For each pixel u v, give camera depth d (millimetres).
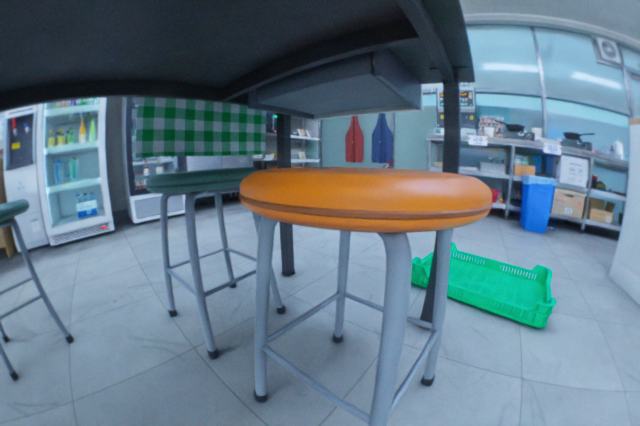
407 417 355
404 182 160
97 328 509
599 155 1144
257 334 352
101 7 129
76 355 370
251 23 292
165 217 586
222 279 942
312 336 627
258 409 383
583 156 1285
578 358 334
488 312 661
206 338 504
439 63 350
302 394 430
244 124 805
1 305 338
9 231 803
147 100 510
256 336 354
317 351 567
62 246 1147
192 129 652
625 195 1002
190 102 621
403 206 152
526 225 1590
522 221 1704
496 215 2177
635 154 424
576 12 834
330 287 903
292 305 780
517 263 1006
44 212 968
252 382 454
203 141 691
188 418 327
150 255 1147
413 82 518
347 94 539
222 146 755
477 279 873
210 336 507
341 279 513
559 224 1784
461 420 317
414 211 153
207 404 374
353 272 1028
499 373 408
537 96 1828
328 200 161
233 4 231
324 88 493
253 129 842
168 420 308
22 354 240
